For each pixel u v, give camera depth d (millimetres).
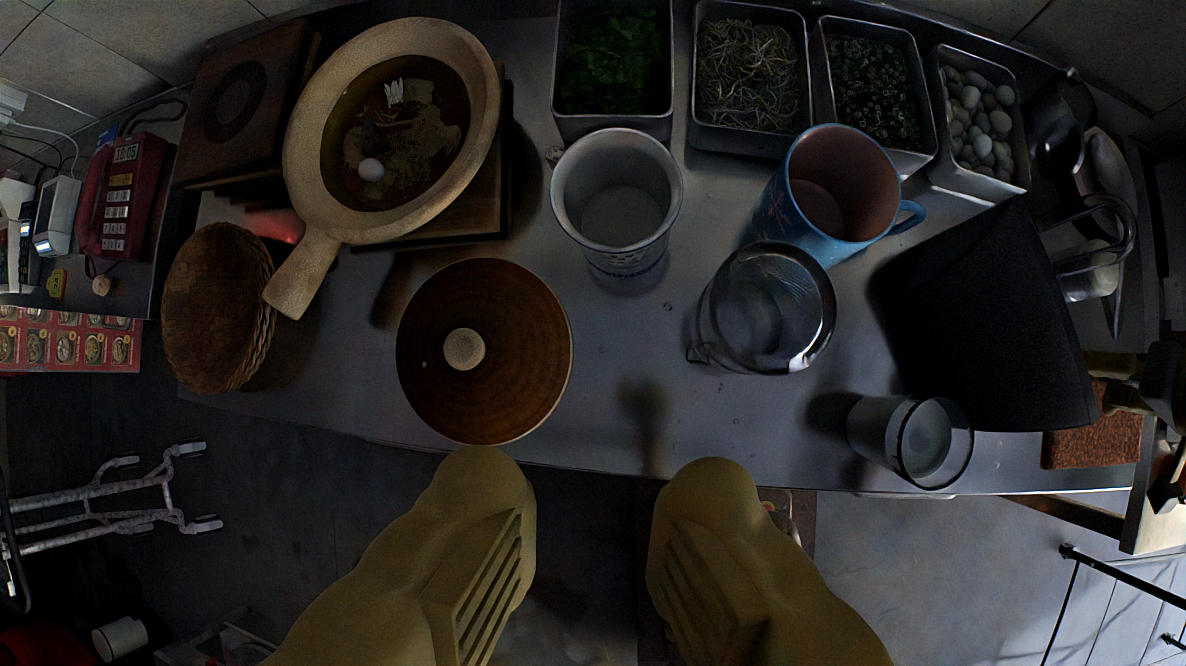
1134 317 354
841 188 395
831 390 423
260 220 522
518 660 1349
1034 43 323
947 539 1164
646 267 441
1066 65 313
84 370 1300
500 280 456
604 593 1318
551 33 473
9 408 1923
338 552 1447
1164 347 187
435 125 411
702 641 68
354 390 493
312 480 1466
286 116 447
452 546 72
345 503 1445
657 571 90
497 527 79
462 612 61
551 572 1342
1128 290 357
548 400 452
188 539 1566
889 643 1178
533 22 477
